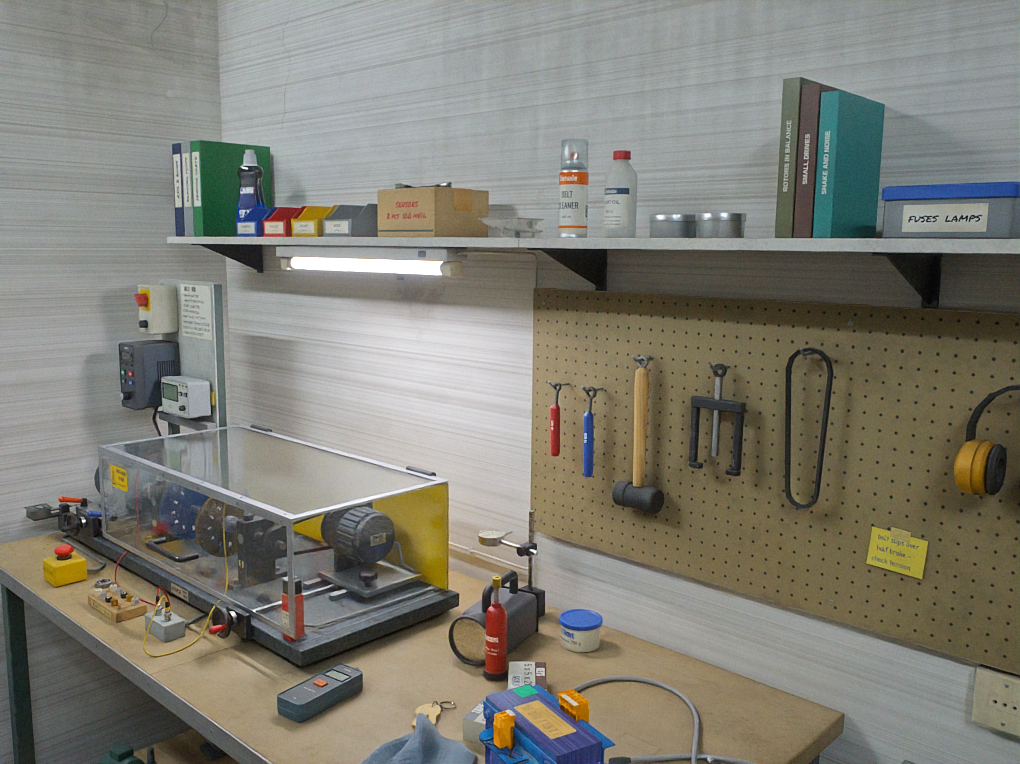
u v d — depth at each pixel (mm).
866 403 1418
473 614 1663
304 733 1427
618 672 1643
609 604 1852
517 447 1986
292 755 1366
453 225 1834
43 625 2480
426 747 1357
